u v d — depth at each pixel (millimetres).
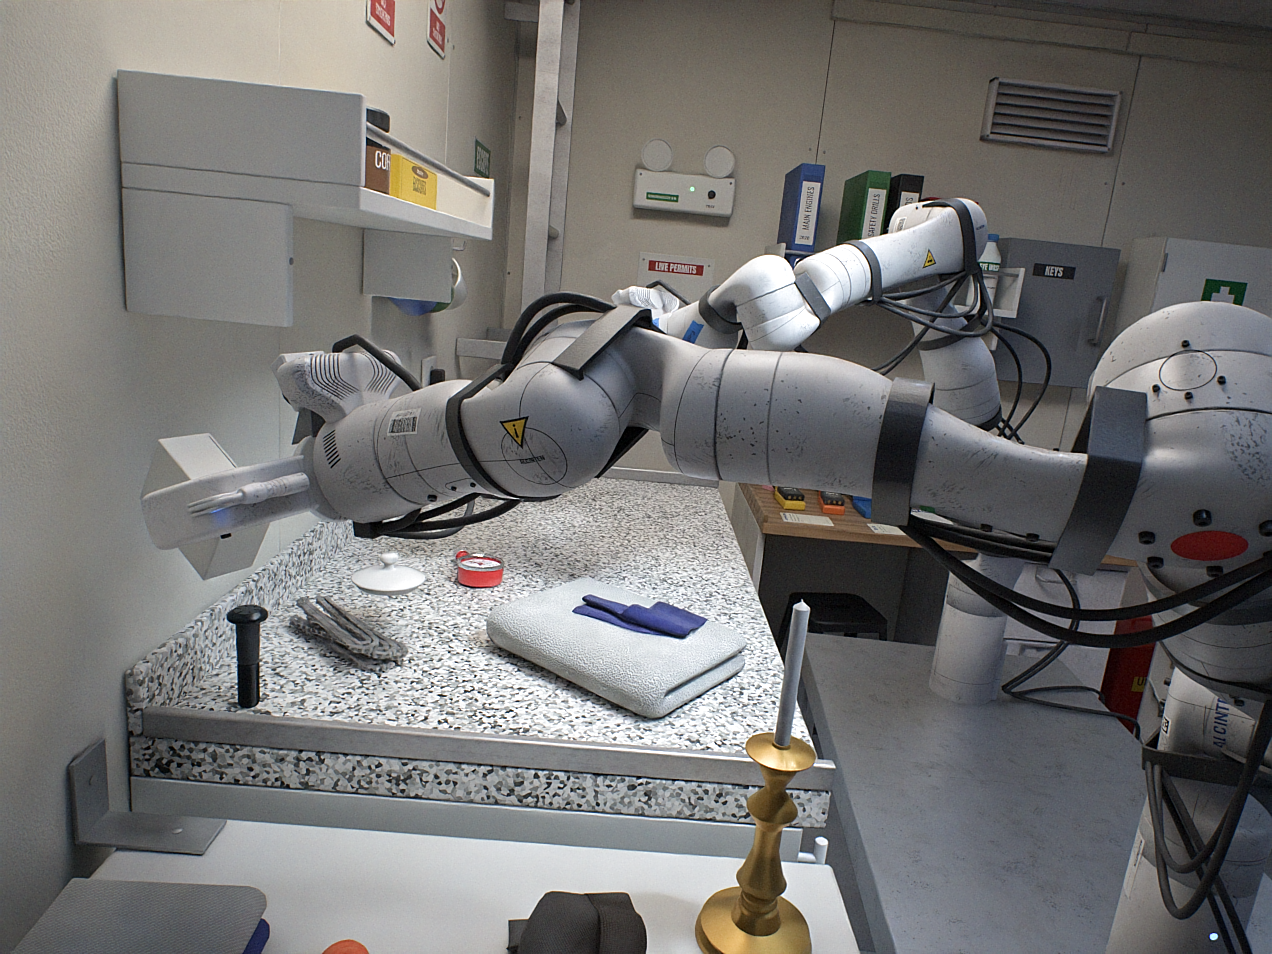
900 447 396
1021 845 961
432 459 493
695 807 763
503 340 2382
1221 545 369
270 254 671
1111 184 2538
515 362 492
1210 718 670
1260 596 478
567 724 831
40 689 621
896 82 2463
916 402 399
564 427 434
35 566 604
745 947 622
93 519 666
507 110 2395
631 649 892
